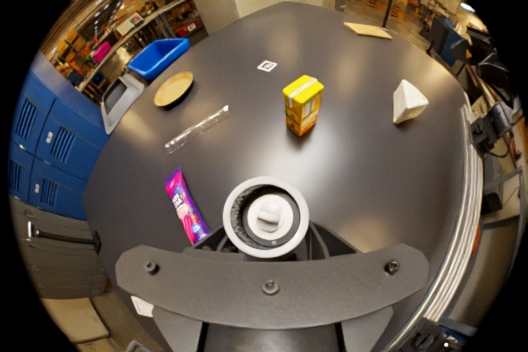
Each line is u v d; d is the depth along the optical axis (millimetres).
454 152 246
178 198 273
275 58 405
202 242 87
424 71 345
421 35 1627
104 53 965
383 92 327
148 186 330
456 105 284
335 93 339
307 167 294
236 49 451
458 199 211
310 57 392
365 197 262
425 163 258
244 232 102
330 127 313
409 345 86
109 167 382
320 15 512
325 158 294
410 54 381
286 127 325
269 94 359
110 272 268
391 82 336
